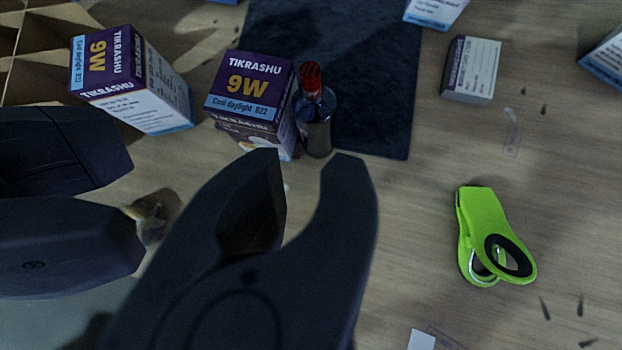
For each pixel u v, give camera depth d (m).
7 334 1.077
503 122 0.307
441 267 0.273
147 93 0.258
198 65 0.370
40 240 0.114
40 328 1.070
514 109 0.310
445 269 0.272
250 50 0.363
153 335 0.065
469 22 0.347
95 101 0.254
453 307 0.263
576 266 0.262
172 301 0.071
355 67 0.341
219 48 0.374
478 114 0.313
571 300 0.255
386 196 0.297
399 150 0.305
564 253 0.266
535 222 0.276
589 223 0.271
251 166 0.123
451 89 0.305
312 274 0.075
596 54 0.297
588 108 0.302
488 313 0.258
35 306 1.096
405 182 0.300
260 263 0.079
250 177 0.114
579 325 0.249
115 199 0.328
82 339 1.044
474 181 0.293
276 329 0.064
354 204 0.097
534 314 0.255
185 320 0.067
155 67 0.276
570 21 0.333
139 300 0.072
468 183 0.293
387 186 0.300
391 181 0.301
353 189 0.106
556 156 0.292
